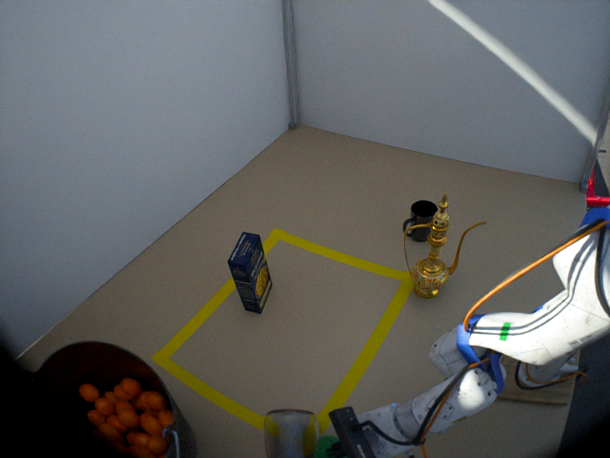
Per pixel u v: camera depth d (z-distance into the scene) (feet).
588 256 1.090
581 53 3.625
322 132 5.574
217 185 4.403
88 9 2.572
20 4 1.984
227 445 1.640
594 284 1.005
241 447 1.642
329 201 4.223
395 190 4.359
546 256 1.086
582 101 3.797
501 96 4.252
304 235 3.742
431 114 4.756
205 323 2.687
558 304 1.169
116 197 3.061
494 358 1.420
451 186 4.361
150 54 3.267
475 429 1.717
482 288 2.978
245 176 4.645
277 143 5.328
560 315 1.109
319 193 4.353
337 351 2.505
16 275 1.975
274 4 4.868
